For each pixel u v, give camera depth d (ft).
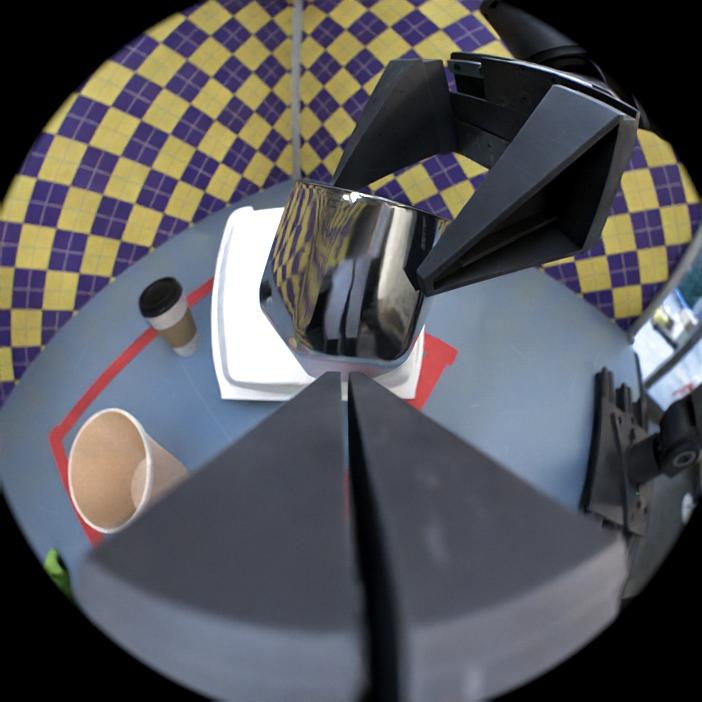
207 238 1.754
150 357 1.102
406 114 0.344
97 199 1.030
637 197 0.844
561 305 1.545
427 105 0.334
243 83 1.332
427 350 1.222
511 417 1.029
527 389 1.118
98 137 0.746
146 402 0.960
